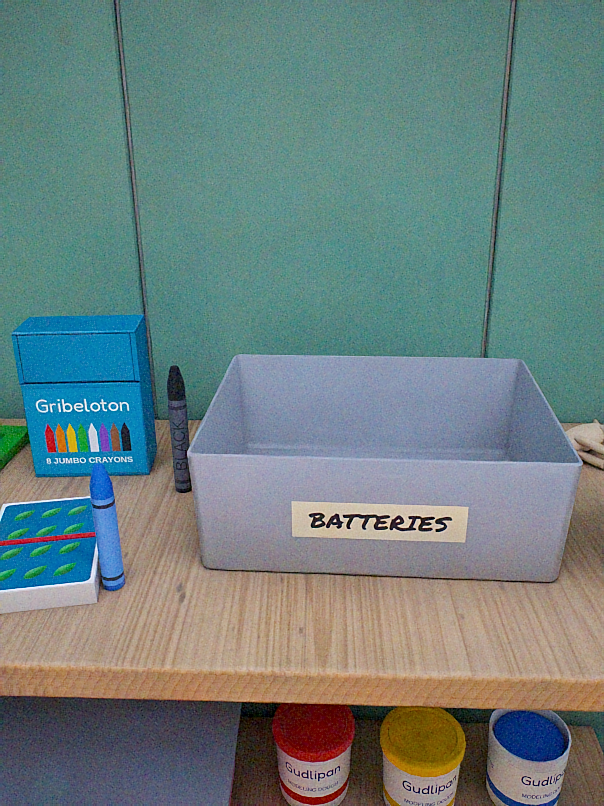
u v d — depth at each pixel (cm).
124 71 49.1
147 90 48.9
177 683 32.9
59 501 43.6
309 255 52.6
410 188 50.5
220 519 37.6
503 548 36.9
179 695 33.1
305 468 35.9
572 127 48.5
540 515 36.0
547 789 56.9
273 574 38.8
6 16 47.6
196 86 48.7
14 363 56.9
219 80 48.5
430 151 49.5
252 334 55.0
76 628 35.1
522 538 36.6
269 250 52.6
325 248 52.3
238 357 49.7
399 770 56.1
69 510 42.7
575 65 47.1
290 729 58.6
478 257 52.0
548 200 50.3
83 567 37.5
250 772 62.9
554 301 53.0
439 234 51.6
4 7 47.4
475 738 65.9
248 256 52.8
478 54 47.1
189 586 37.9
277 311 54.3
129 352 45.7
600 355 54.3
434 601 36.5
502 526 36.4
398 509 36.4
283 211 51.5
